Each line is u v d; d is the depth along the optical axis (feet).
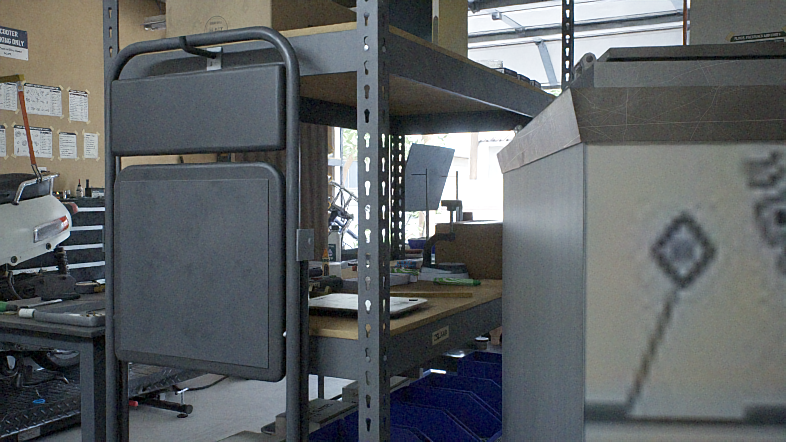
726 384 1.795
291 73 3.838
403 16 6.982
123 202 4.398
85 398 5.035
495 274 6.447
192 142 4.132
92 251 16.705
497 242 6.427
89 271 16.641
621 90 1.751
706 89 1.737
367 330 4.014
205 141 4.088
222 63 4.310
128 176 4.384
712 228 1.783
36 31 17.133
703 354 1.797
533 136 2.647
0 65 16.362
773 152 1.766
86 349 5.013
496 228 6.427
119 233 4.428
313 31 4.021
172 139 4.200
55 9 17.568
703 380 1.799
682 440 1.808
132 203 4.364
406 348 4.188
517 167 3.536
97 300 6.348
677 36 19.566
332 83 5.790
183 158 21.376
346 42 3.919
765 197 1.772
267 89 3.886
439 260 6.710
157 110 4.249
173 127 4.195
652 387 1.809
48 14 17.404
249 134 3.947
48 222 11.882
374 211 3.869
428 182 9.678
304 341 3.956
